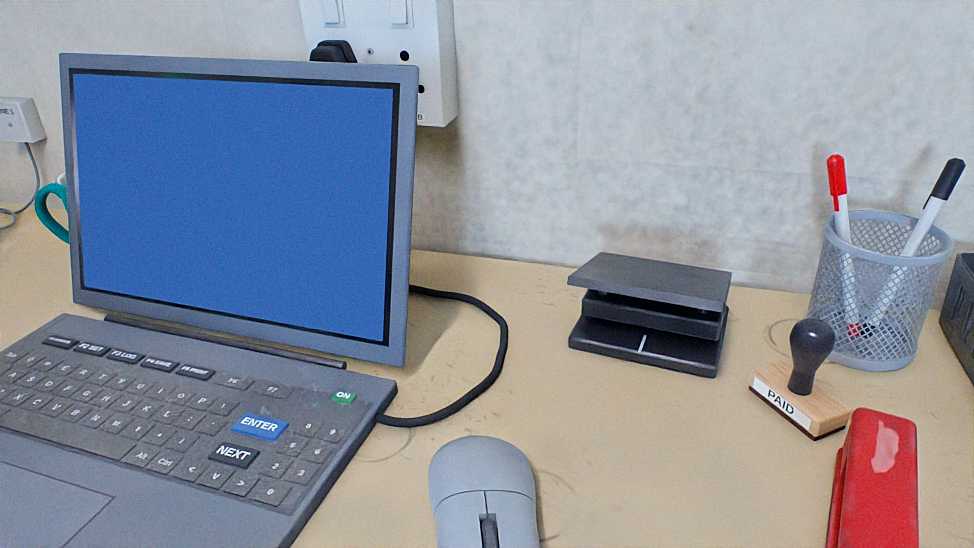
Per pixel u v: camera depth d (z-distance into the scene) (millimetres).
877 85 512
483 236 686
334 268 500
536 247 673
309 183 495
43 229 787
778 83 533
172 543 368
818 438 434
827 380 489
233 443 436
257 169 508
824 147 545
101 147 556
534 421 463
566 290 617
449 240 701
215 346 536
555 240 662
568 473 419
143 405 472
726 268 621
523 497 362
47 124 799
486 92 611
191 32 677
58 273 686
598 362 519
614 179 613
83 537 374
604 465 424
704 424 453
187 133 524
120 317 577
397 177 471
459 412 474
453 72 603
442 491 363
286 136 495
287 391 480
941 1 475
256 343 560
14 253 732
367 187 479
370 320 498
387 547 376
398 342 494
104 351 531
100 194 566
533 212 655
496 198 660
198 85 513
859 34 500
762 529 376
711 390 484
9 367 519
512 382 501
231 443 433
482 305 587
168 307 563
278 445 433
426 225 701
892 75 506
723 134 565
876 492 339
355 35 579
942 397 468
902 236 513
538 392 490
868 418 387
